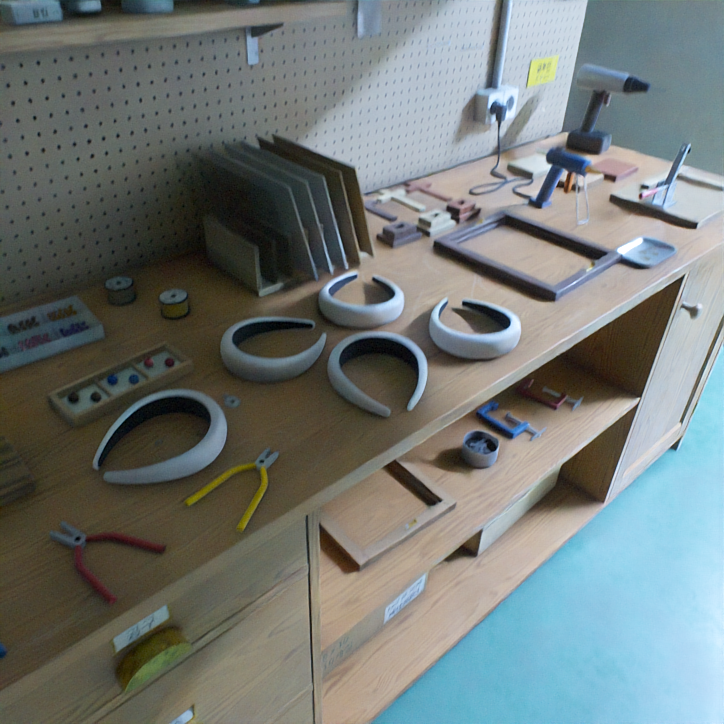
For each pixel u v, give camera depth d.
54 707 0.678
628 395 1.603
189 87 1.167
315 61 1.319
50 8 0.894
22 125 1.014
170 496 0.789
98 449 0.824
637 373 1.580
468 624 1.511
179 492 0.794
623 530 1.861
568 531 1.740
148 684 0.773
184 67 1.144
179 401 0.895
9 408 0.913
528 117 1.888
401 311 1.130
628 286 1.242
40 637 0.638
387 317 1.095
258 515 0.768
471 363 1.026
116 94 1.088
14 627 0.645
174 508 0.773
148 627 0.720
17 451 0.844
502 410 1.545
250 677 0.925
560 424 1.509
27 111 1.010
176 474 0.799
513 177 1.706
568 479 1.885
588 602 1.668
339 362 0.982
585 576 1.732
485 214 1.505
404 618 1.520
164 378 0.955
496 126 1.807
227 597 0.798
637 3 2.690
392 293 1.166
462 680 1.495
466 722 1.419
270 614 0.884
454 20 1.522
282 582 0.868
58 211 1.111
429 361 1.028
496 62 1.669
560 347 1.090
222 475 0.806
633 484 2.008
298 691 1.050
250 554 0.789
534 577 1.725
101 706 0.731
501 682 1.493
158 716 0.814
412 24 1.444
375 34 1.388
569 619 1.627
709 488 2.001
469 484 1.349
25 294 1.137
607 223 1.480
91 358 1.013
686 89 2.674
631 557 1.785
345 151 1.480
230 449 0.857
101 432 0.877
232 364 0.970
